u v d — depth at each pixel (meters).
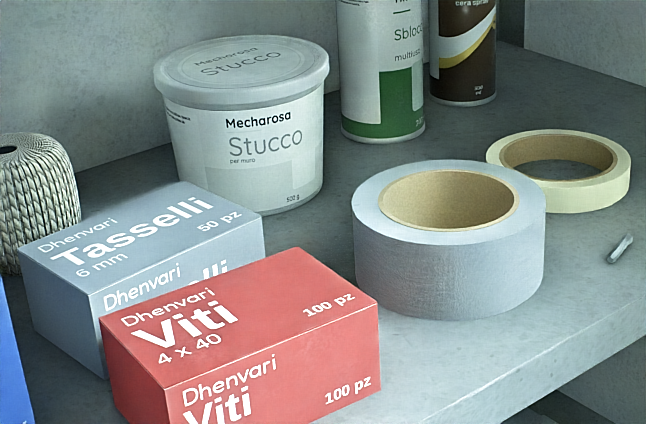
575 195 0.709
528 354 0.571
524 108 0.884
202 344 0.489
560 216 0.712
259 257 0.612
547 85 0.931
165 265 0.562
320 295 0.526
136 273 0.549
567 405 1.123
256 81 0.682
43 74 0.761
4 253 0.635
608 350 0.617
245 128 0.681
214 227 0.591
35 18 0.743
